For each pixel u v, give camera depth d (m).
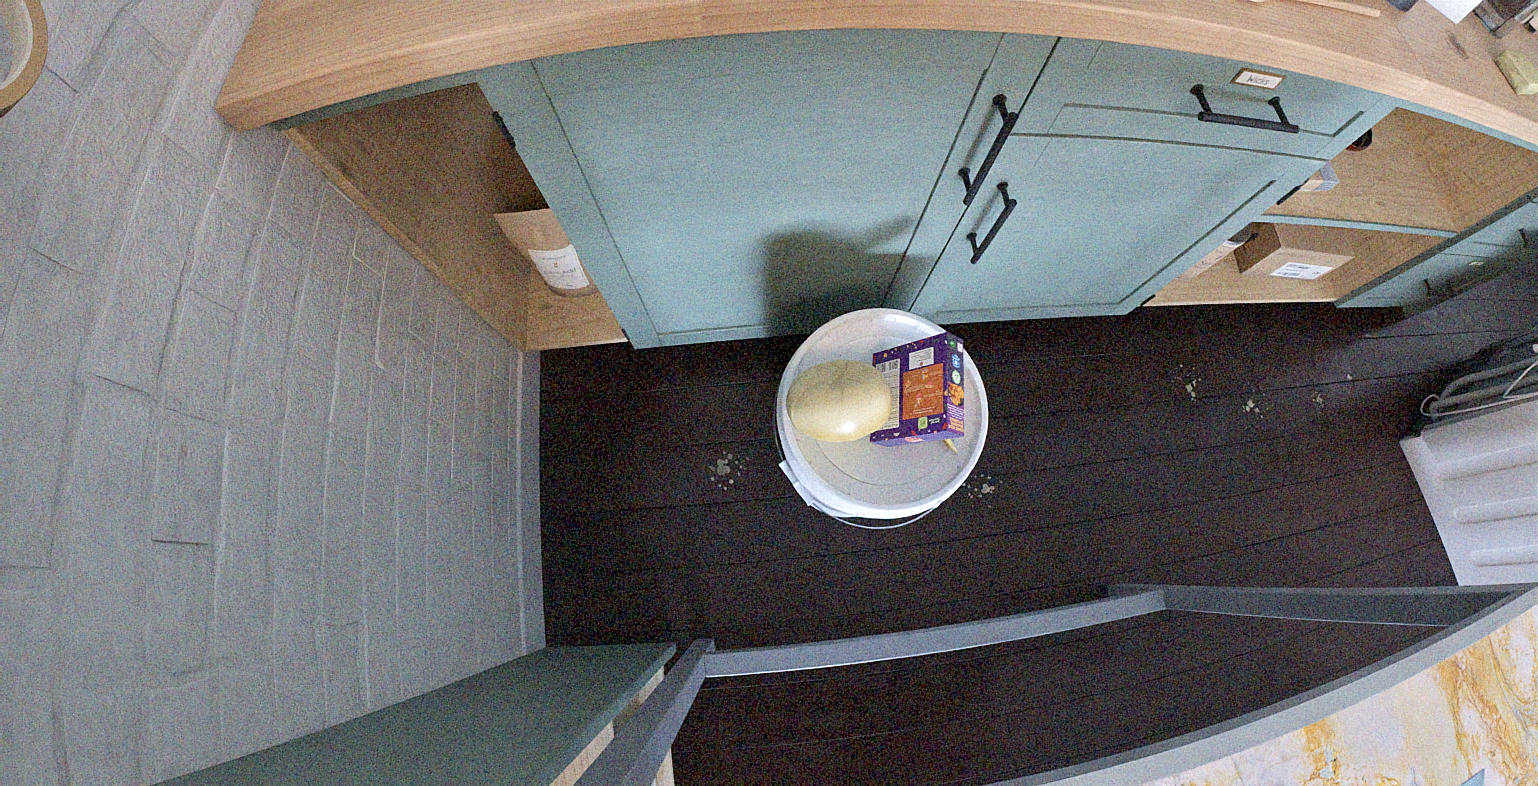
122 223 0.308
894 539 1.175
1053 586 1.146
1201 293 1.190
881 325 0.848
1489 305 1.340
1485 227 0.745
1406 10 0.437
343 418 0.595
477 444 0.945
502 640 0.945
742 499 1.196
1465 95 0.414
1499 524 0.948
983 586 1.149
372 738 0.461
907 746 1.070
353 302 0.624
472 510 0.906
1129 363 1.270
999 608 1.137
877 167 0.665
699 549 1.171
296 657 0.468
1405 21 0.439
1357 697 0.255
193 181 0.375
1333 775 0.237
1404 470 1.196
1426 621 0.424
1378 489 1.185
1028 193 0.730
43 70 0.216
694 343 1.279
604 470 1.210
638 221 0.735
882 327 0.848
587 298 1.179
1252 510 1.179
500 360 1.070
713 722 1.085
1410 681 0.248
